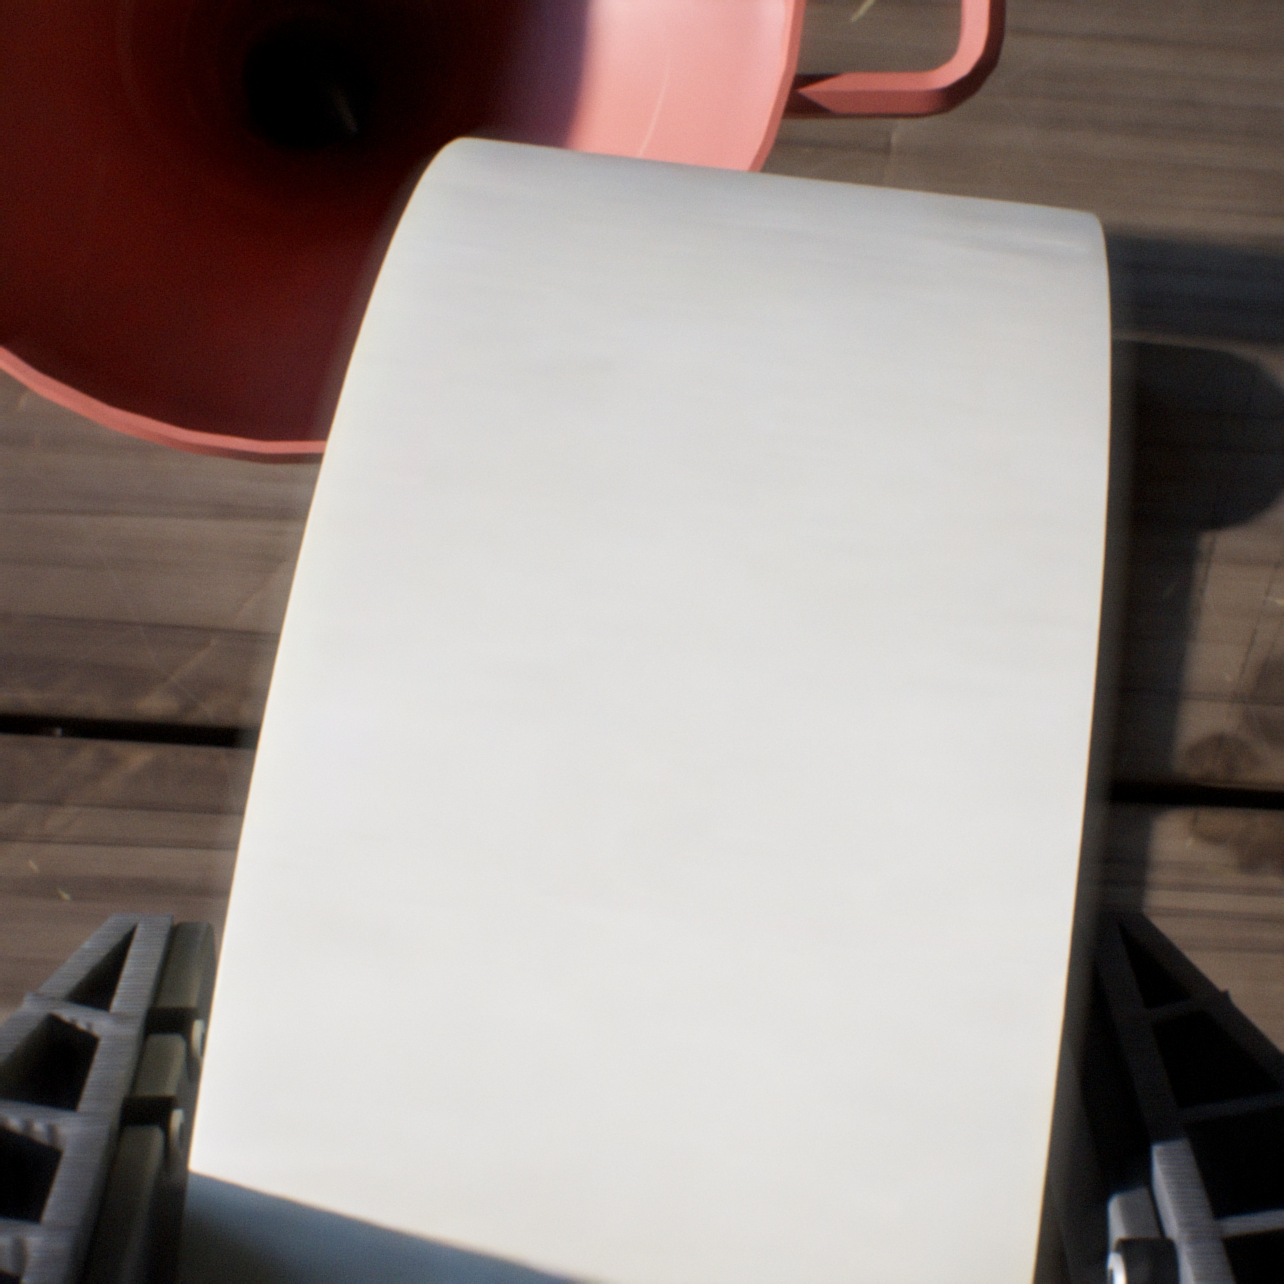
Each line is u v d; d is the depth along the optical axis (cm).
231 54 42.9
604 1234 13.5
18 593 49.8
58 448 50.1
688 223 16.4
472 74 41.5
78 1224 13.0
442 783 13.9
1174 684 51.4
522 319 15.5
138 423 36.8
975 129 51.8
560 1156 13.6
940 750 14.0
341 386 38.7
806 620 14.3
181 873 49.7
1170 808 51.3
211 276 39.4
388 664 14.1
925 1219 13.5
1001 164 51.8
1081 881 51.0
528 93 40.5
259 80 44.8
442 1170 13.6
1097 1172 13.9
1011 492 14.8
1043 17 52.0
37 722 51.8
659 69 39.6
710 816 13.9
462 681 14.1
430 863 13.8
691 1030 13.6
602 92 39.9
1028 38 52.0
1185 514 51.6
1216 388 51.8
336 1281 13.6
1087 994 15.1
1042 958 13.7
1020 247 16.6
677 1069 13.6
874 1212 13.5
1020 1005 13.6
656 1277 13.5
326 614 14.3
